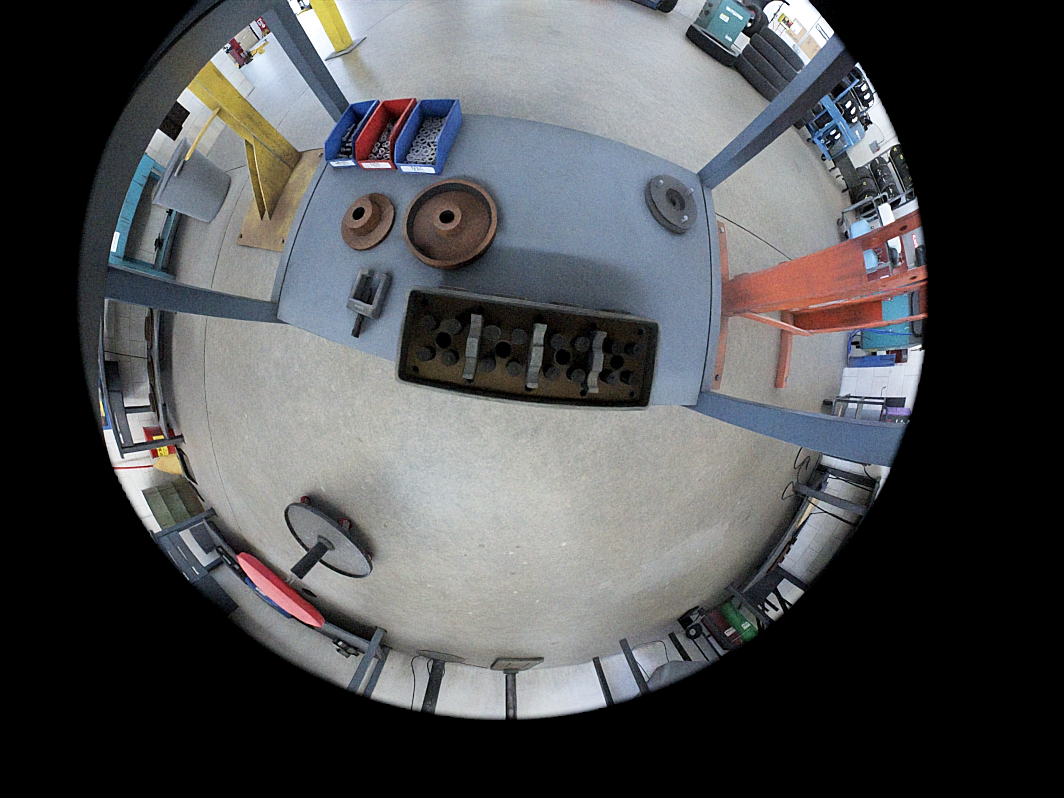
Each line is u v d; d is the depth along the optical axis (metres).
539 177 0.504
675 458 0.574
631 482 0.568
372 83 0.821
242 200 0.740
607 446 0.592
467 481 0.579
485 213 0.482
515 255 0.478
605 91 0.791
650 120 0.768
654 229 0.487
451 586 0.486
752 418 0.252
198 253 0.708
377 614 0.392
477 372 0.373
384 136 0.496
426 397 0.618
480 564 0.517
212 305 0.257
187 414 0.546
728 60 0.908
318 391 0.616
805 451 0.489
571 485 0.574
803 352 0.604
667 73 0.856
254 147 0.483
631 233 0.485
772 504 0.451
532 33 0.887
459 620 0.423
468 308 0.388
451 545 0.533
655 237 0.484
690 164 0.735
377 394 0.618
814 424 0.111
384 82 0.817
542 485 0.576
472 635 0.383
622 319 0.366
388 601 0.436
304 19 1.568
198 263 0.698
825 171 0.887
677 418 0.597
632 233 0.485
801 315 0.534
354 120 0.520
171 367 0.588
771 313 0.640
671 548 0.491
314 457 0.577
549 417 0.609
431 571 0.503
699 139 0.764
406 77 0.816
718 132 0.783
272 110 0.860
